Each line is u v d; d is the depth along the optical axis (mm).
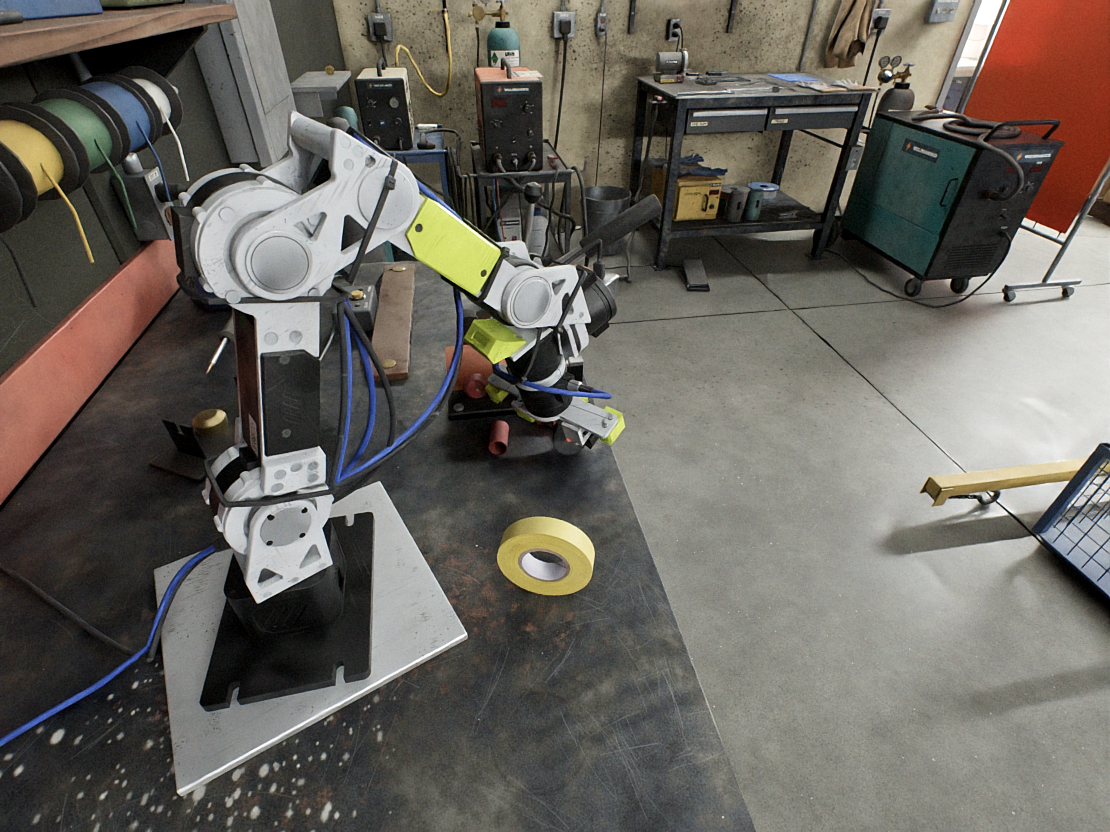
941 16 3417
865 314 2881
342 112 2258
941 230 2734
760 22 3331
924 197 2808
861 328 2766
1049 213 2895
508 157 2649
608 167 3699
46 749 427
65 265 772
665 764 418
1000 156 2406
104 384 809
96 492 640
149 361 858
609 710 449
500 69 2793
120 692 461
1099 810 1167
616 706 452
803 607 1543
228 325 838
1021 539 1728
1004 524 1776
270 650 470
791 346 2632
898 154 2945
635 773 414
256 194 311
